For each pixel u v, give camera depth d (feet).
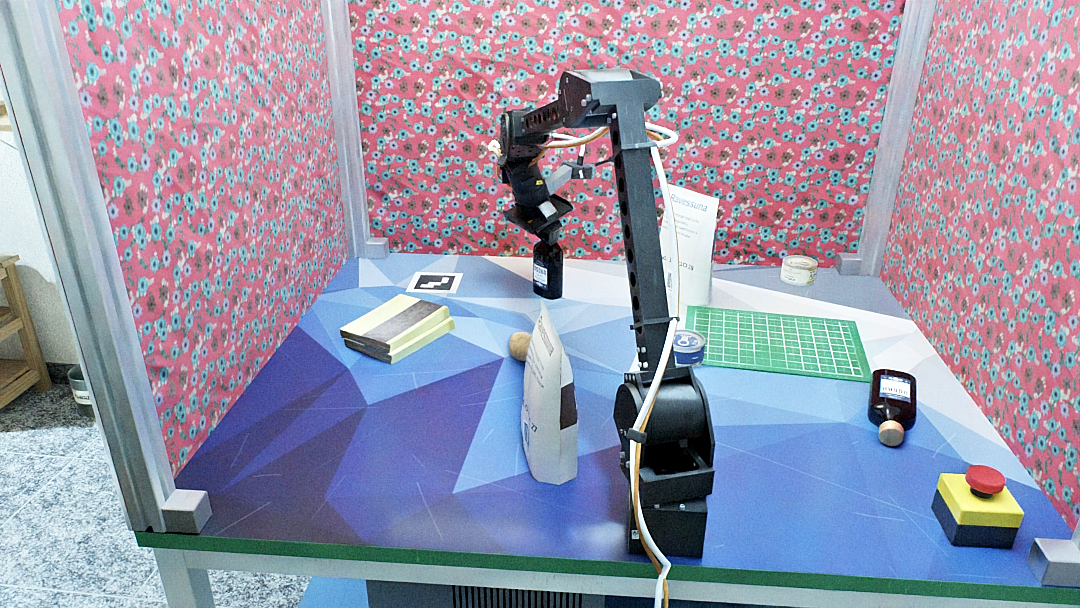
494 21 4.931
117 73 2.857
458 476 3.381
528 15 4.900
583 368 4.209
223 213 3.701
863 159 5.120
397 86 5.155
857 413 3.831
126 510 3.023
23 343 8.129
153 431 2.951
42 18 2.314
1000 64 3.798
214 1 3.539
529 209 4.658
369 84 5.164
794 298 5.011
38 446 7.498
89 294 2.619
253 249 4.037
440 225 5.555
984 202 3.903
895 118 4.867
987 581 2.851
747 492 3.294
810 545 3.013
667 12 4.828
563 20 4.896
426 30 4.988
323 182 5.013
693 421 2.855
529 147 4.608
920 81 4.756
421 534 3.059
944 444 3.604
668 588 3.018
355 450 3.546
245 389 4.006
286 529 3.081
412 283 5.195
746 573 2.912
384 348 4.239
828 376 4.126
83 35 2.664
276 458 3.490
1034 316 3.417
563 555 2.960
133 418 2.826
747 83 4.972
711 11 4.805
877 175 5.060
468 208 5.483
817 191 5.235
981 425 3.743
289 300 4.535
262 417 3.780
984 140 3.927
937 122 4.490
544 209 4.609
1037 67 3.470
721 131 5.115
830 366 4.220
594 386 4.045
